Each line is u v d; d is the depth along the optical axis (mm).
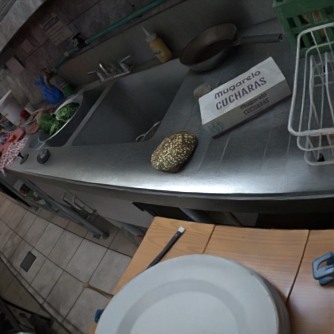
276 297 217
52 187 1202
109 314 303
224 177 510
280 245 330
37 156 1163
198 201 523
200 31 997
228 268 269
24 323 1080
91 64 1446
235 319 218
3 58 1712
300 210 385
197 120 702
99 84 1443
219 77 777
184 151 609
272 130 512
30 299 1755
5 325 1062
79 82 1626
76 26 1311
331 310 193
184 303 276
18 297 1844
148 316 285
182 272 305
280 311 199
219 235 418
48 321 1460
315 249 284
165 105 1302
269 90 532
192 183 554
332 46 519
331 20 481
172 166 602
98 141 1201
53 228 2398
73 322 1369
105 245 1837
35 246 2335
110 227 1961
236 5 850
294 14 524
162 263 331
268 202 410
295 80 413
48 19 1365
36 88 2001
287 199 380
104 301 1416
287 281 277
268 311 193
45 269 1981
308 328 195
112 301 320
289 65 608
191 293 283
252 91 558
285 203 390
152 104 1342
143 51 1209
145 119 1399
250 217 1319
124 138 1295
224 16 903
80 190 892
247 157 508
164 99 1274
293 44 576
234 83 621
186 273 301
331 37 508
